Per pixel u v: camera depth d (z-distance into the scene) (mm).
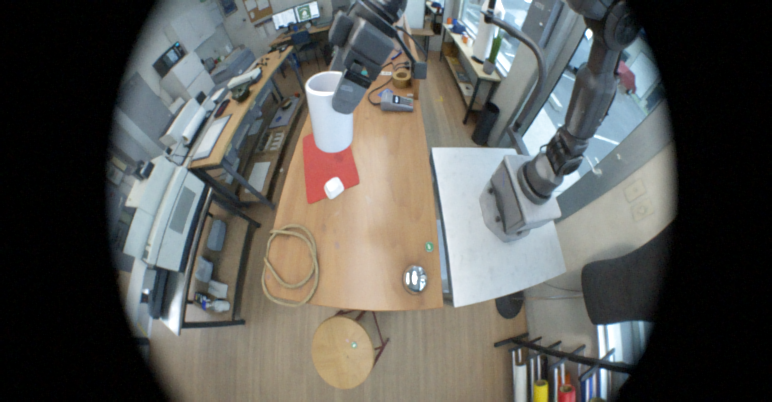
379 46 172
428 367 1060
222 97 1298
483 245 521
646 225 291
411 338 1173
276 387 921
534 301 1092
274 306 1251
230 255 1248
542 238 514
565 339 683
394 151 697
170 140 807
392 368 1068
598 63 115
